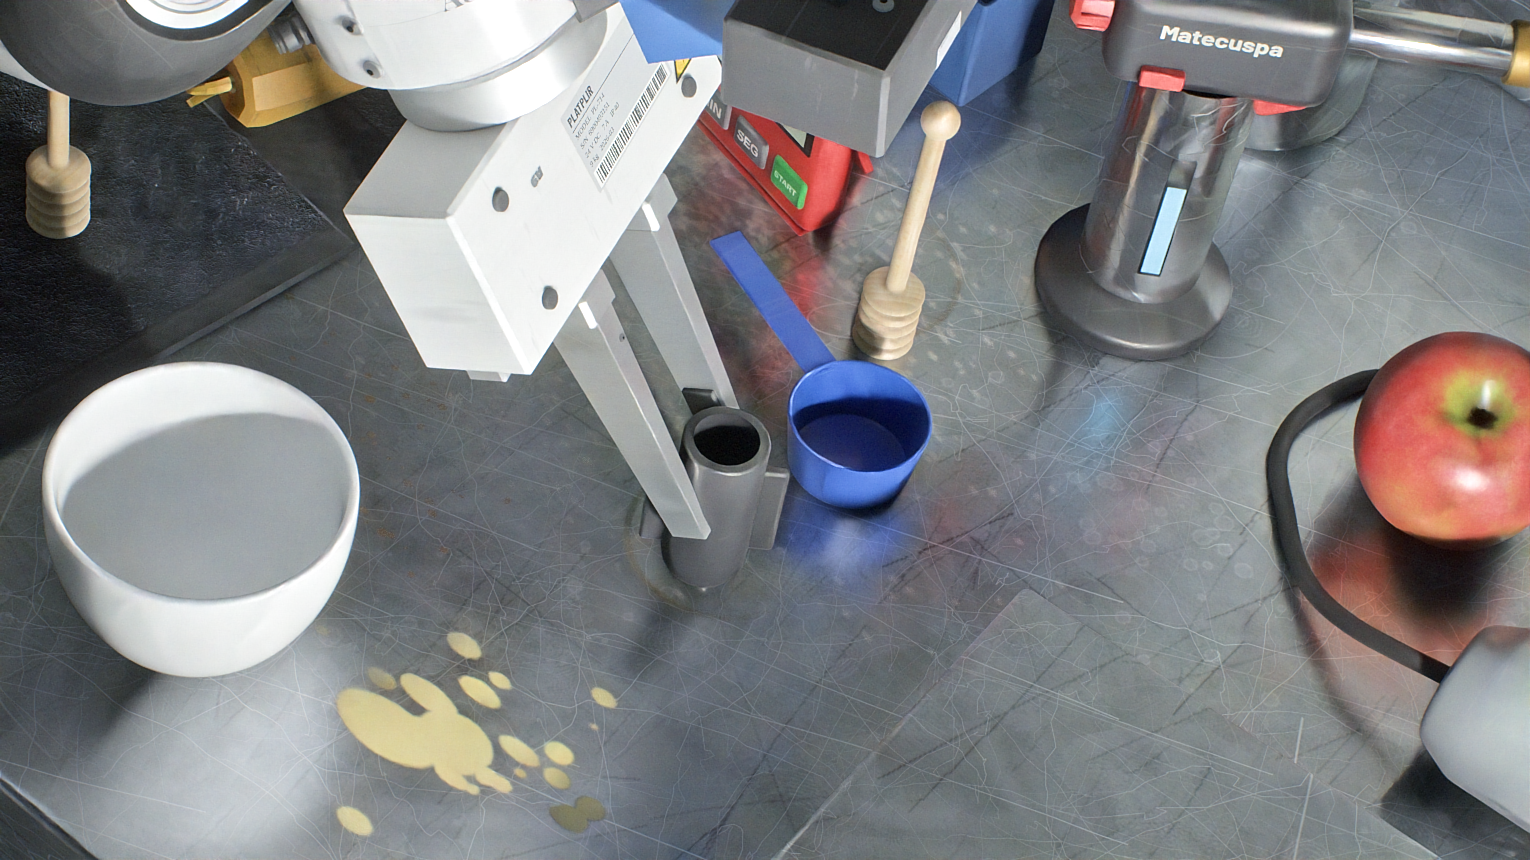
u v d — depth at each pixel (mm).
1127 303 1330
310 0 1063
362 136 1343
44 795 1167
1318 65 1246
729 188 1359
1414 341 1359
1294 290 1366
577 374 1170
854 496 1269
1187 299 1336
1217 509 1300
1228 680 1256
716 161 1366
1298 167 1404
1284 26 1235
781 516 1272
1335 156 1410
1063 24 1432
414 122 1103
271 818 1174
